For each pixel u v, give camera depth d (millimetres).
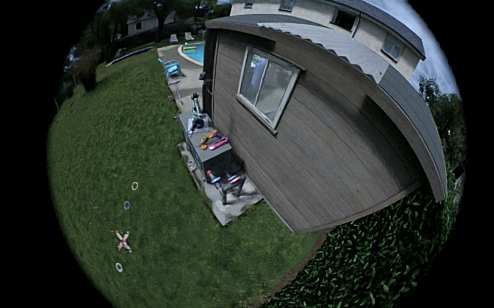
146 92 2979
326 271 998
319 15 4420
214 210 1743
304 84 824
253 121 1470
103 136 1707
